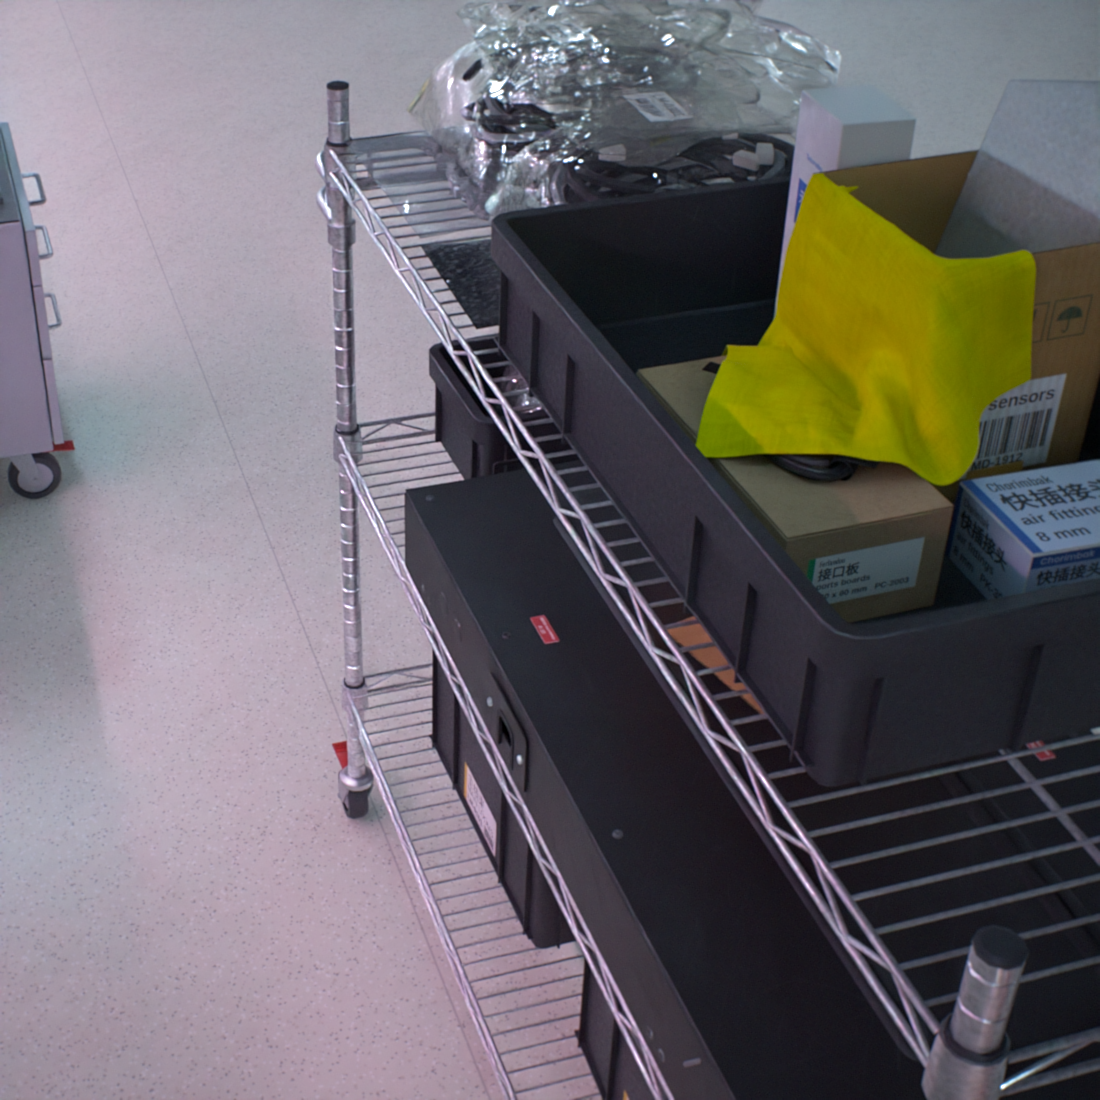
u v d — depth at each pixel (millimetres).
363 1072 2038
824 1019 1156
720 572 1057
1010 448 1202
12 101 4995
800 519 1058
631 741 1404
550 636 1526
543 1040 2073
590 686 1466
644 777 1367
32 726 2594
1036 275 1125
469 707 1628
